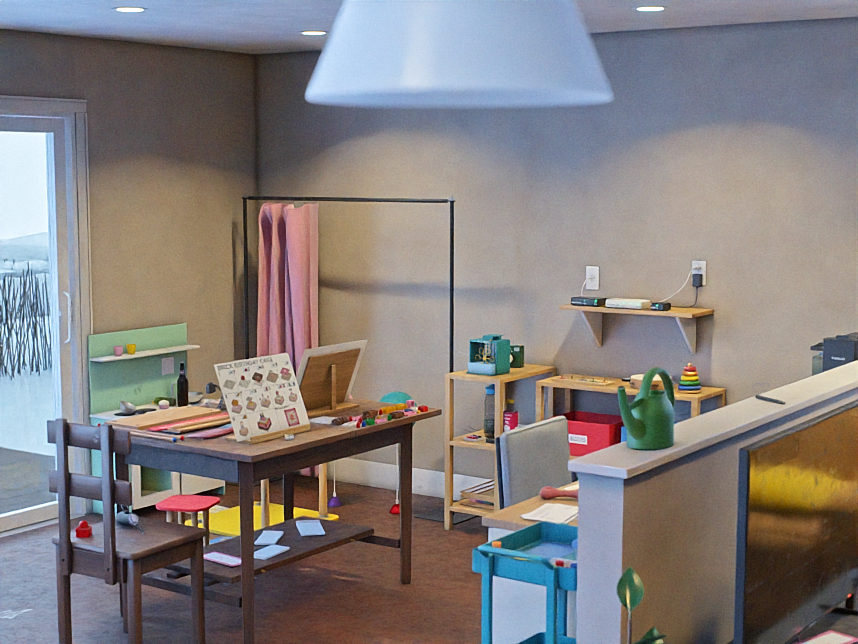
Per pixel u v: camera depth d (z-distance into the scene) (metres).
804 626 3.630
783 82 6.251
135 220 7.340
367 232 7.678
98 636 5.284
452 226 6.982
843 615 3.970
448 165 7.329
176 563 5.442
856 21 6.038
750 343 6.458
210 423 5.472
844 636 3.771
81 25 6.419
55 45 6.828
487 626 3.594
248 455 4.937
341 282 7.816
